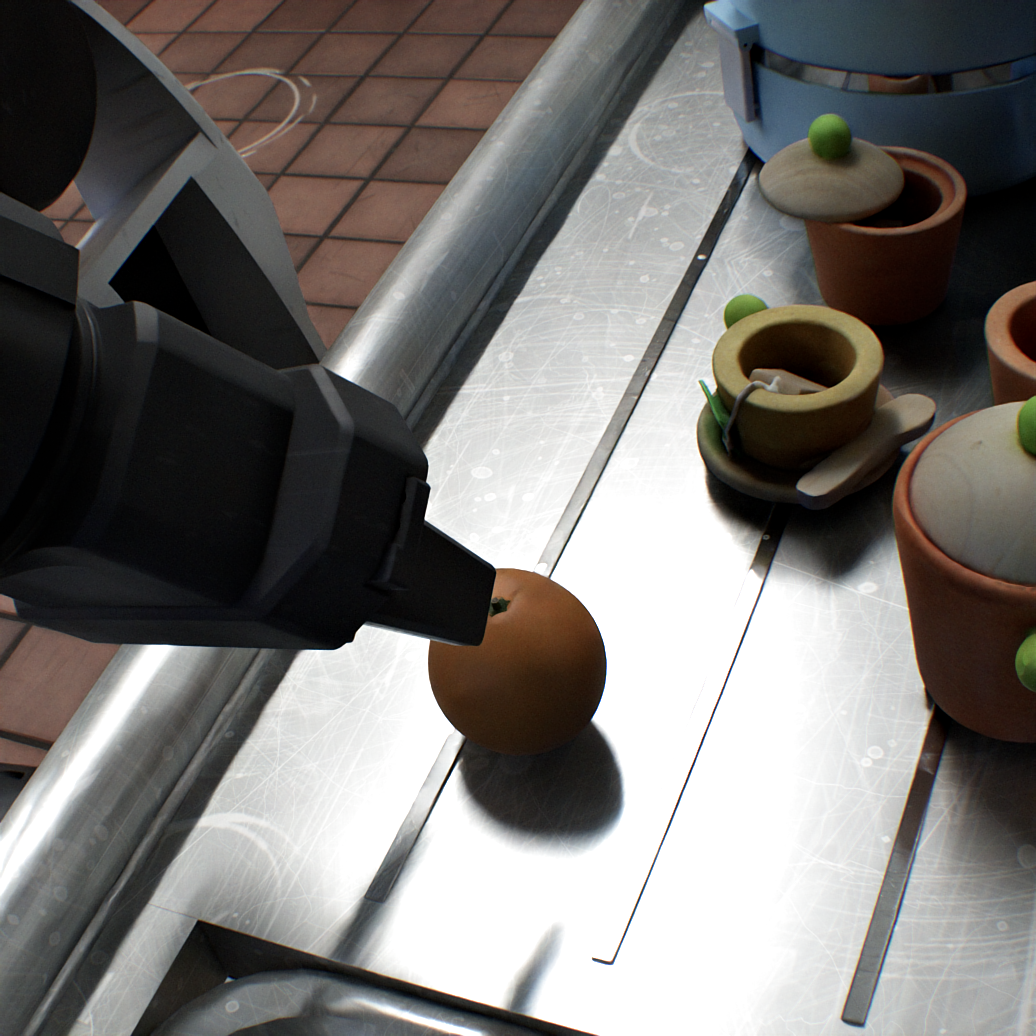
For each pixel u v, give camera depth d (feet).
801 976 1.270
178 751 1.494
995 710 1.328
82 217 8.178
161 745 1.476
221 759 1.558
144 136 2.448
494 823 1.441
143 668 1.506
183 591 1.041
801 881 1.333
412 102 8.336
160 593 1.064
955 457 1.267
